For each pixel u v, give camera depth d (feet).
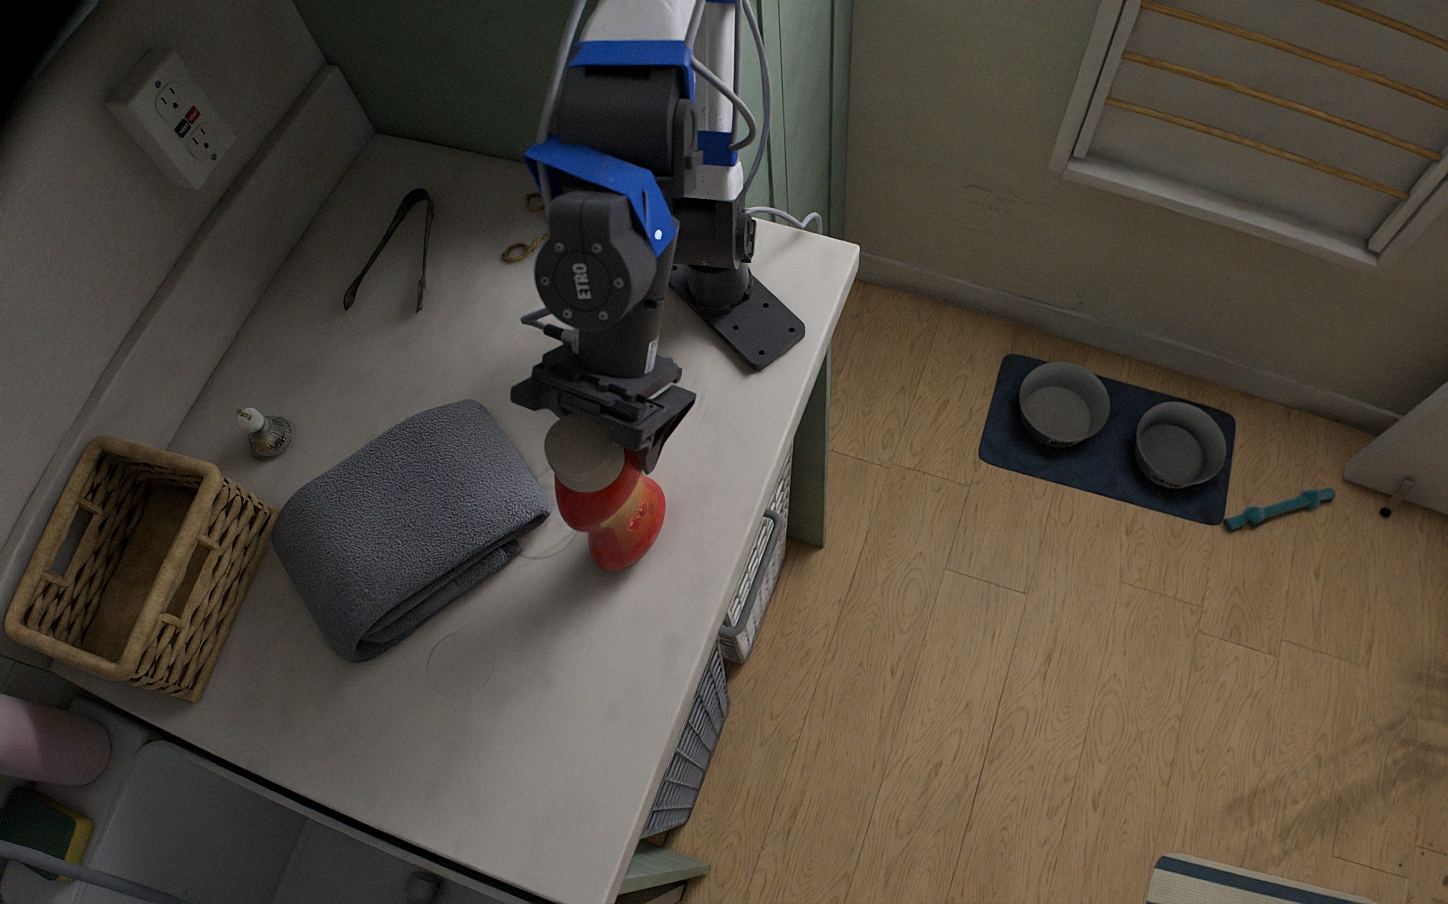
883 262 6.090
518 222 2.859
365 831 2.375
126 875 2.421
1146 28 3.794
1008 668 5.386
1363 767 5.151
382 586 2.219
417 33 2.490
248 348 2.695
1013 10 3.979
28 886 2.244
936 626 5.462
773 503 4.136
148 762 2.430
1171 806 5.082
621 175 1.501
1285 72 3.729
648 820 3.484
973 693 5.316
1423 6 3.143
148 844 2.495
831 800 5.095
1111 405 5.998
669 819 4.168
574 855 2.167
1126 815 5.066
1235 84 3.807
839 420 5.968
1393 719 5.253
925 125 4.857
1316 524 5.714
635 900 3.788
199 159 2.255
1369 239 4.367
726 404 2.615
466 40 2.468
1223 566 5.607
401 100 2.824
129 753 2.396
